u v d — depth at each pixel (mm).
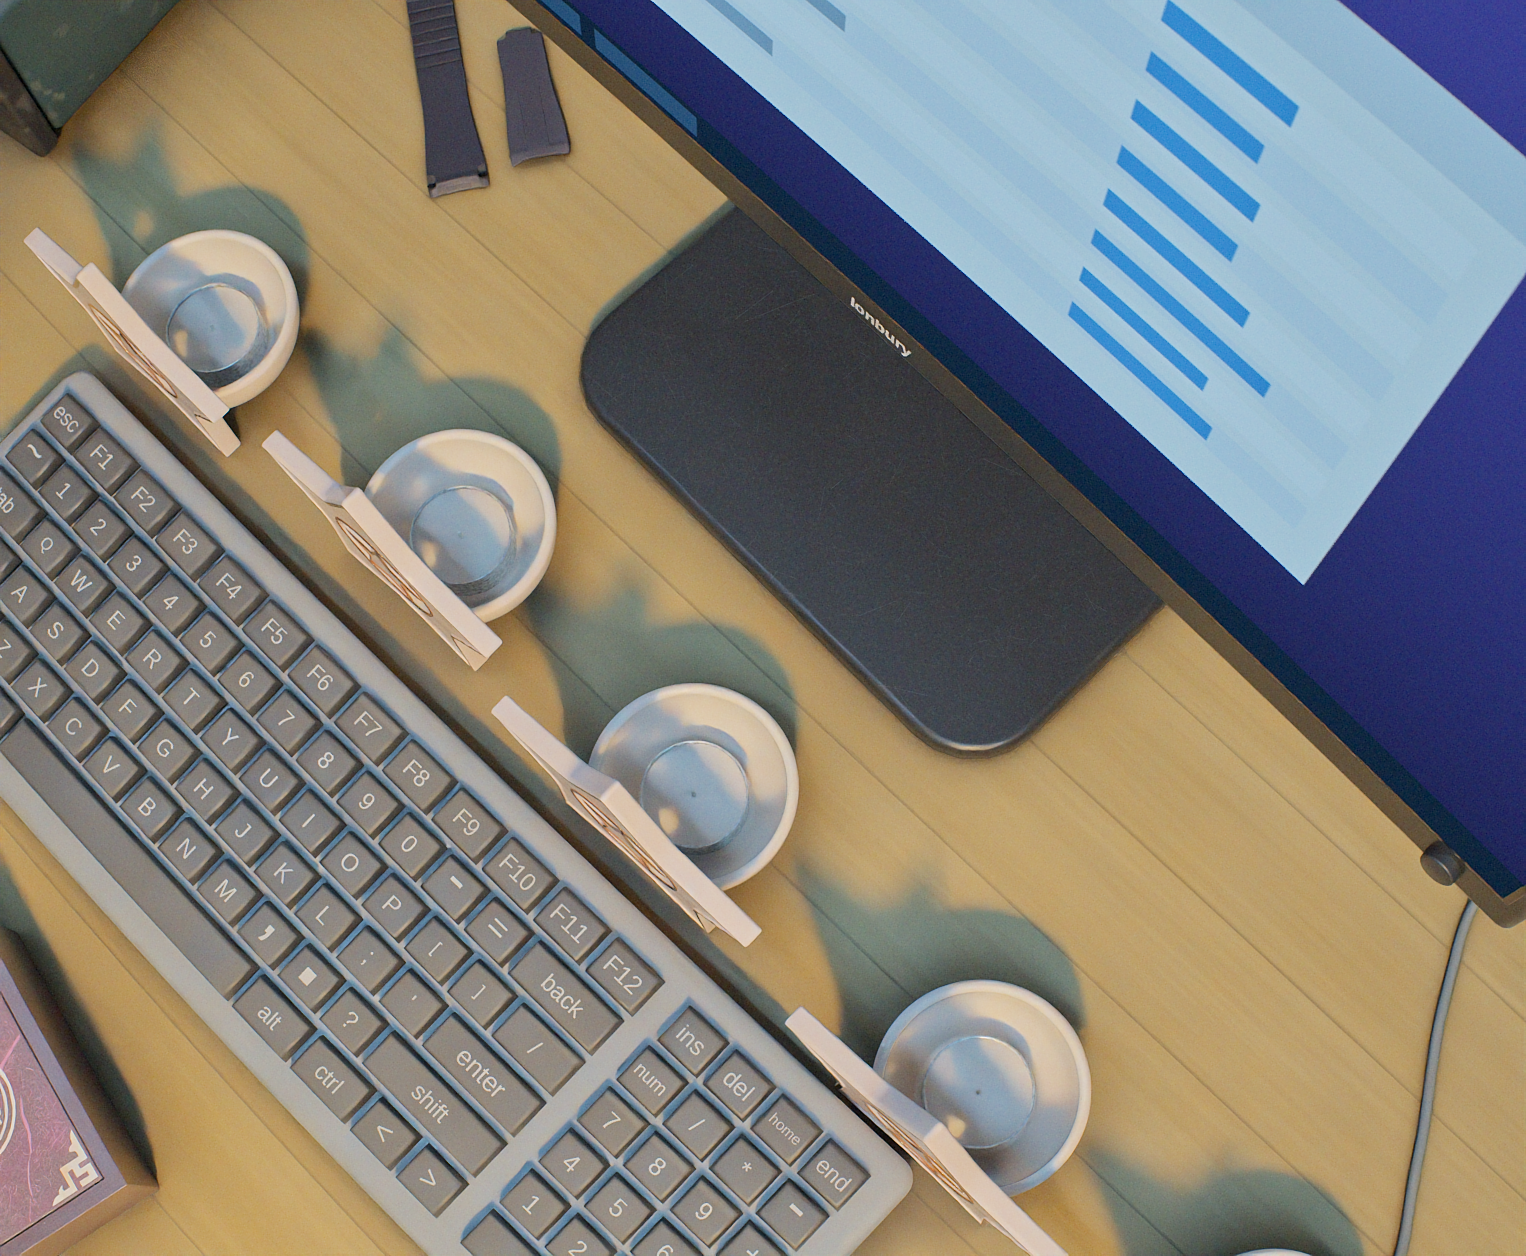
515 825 689
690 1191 647
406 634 731
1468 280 385
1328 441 469
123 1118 683
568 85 797
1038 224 506
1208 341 481
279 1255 667
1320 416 464
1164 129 433
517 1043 663
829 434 735
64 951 701
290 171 791
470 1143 656
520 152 782
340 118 798
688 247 761
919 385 739
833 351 744
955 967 688
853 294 629
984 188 515
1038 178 490
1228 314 465
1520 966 678
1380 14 351
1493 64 337
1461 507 442
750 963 691
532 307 768
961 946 690
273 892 683
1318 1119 667
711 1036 659
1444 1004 672
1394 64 358
